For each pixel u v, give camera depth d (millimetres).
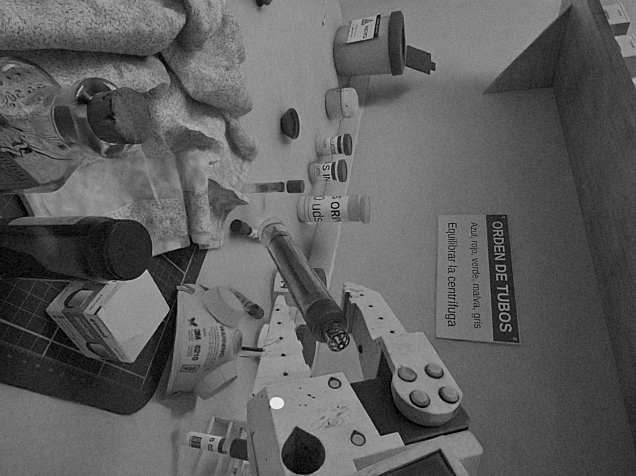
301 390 126
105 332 251
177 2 291
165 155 325
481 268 654
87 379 284
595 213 601
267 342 156
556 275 621
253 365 532
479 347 588
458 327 607
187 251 392
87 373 284
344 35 887
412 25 1149
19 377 239
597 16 613
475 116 869
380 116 951
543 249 651
